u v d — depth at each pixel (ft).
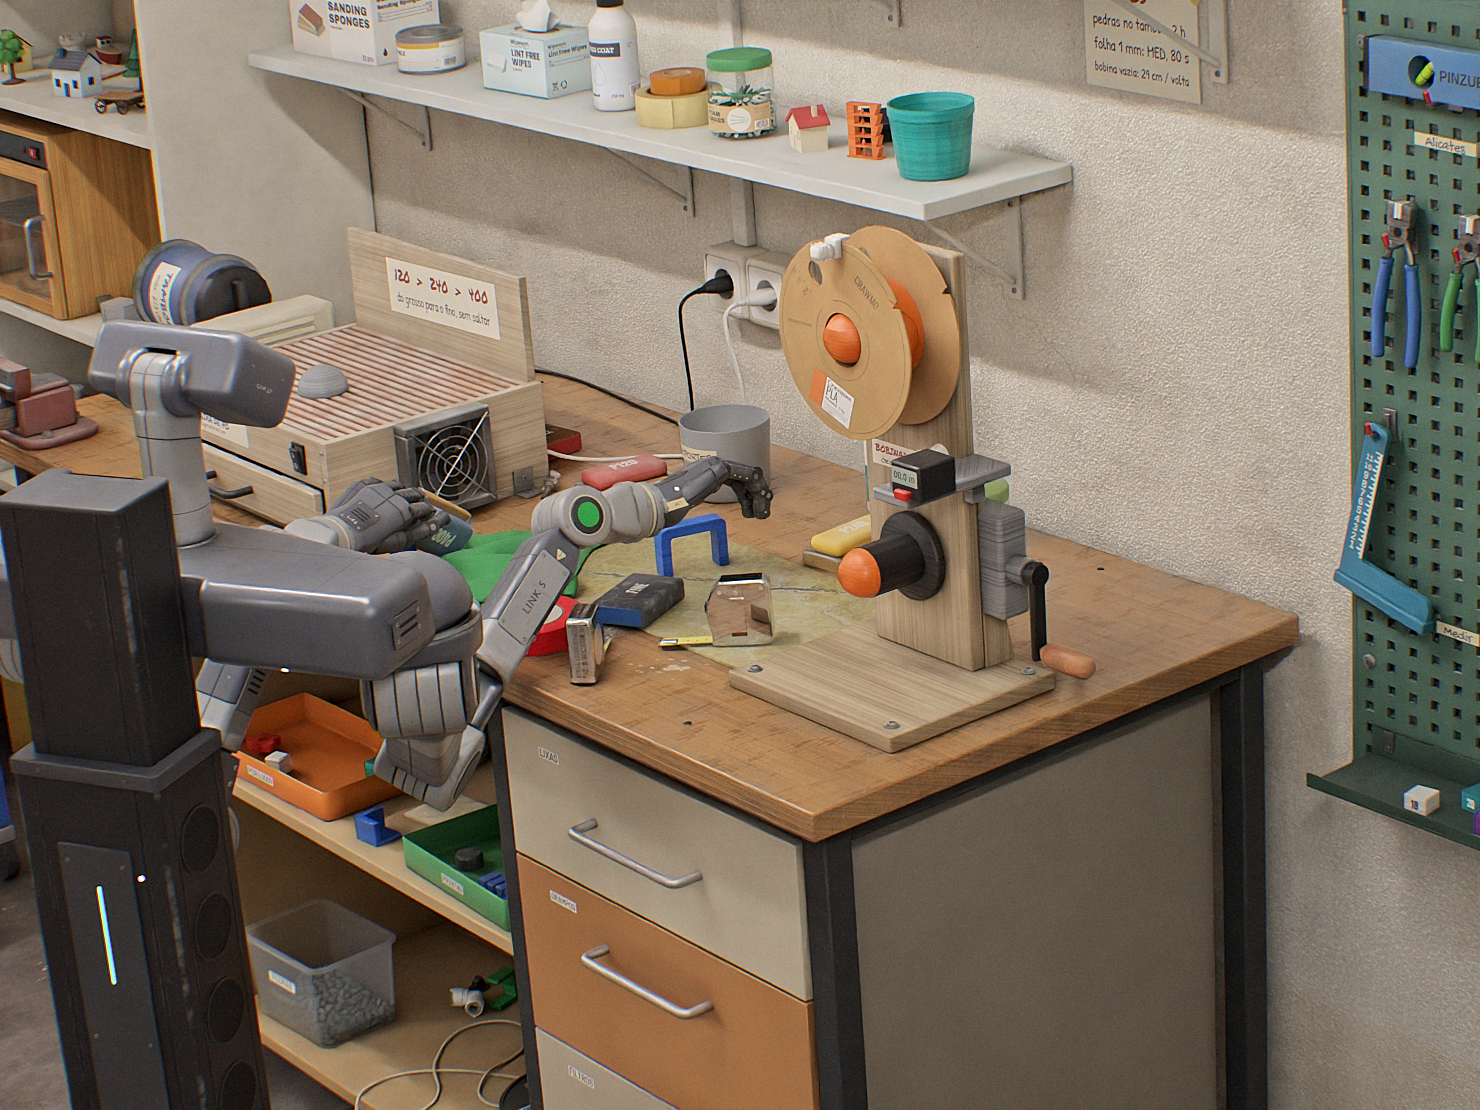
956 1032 10.941
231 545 9.841
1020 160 11.824
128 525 9.286
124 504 9.267
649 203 13.868
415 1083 13.491
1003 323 12.263
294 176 15.328
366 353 13.601
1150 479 11.840
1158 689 10.891
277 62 14.599
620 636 11.501
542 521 11.283
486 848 12.752
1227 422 11.450
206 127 14.967
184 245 14.515
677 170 13.649
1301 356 11.084
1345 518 11.111
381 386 13.090
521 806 11.575
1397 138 10.395
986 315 12.328
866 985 10.618
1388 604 10.812
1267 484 11.370
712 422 12.999
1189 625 11.261
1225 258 11.252
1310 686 11.451
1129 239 11.608
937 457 10.222
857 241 10.630
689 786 10.721
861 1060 10.499
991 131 12.041
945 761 10.316
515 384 13.027
